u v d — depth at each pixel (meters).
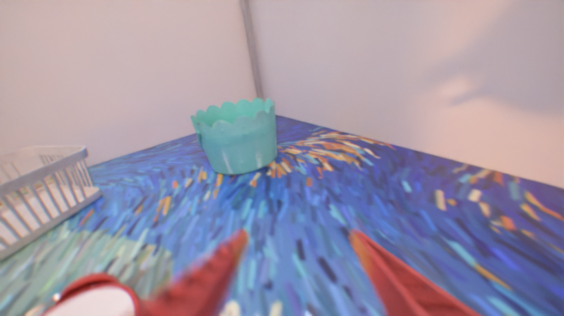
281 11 0.619
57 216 0.389
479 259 0.234
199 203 0.394
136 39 0.601
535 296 0.197
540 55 0.280
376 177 0.391
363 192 0.359
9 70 0.488
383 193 0.350
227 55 0.758
